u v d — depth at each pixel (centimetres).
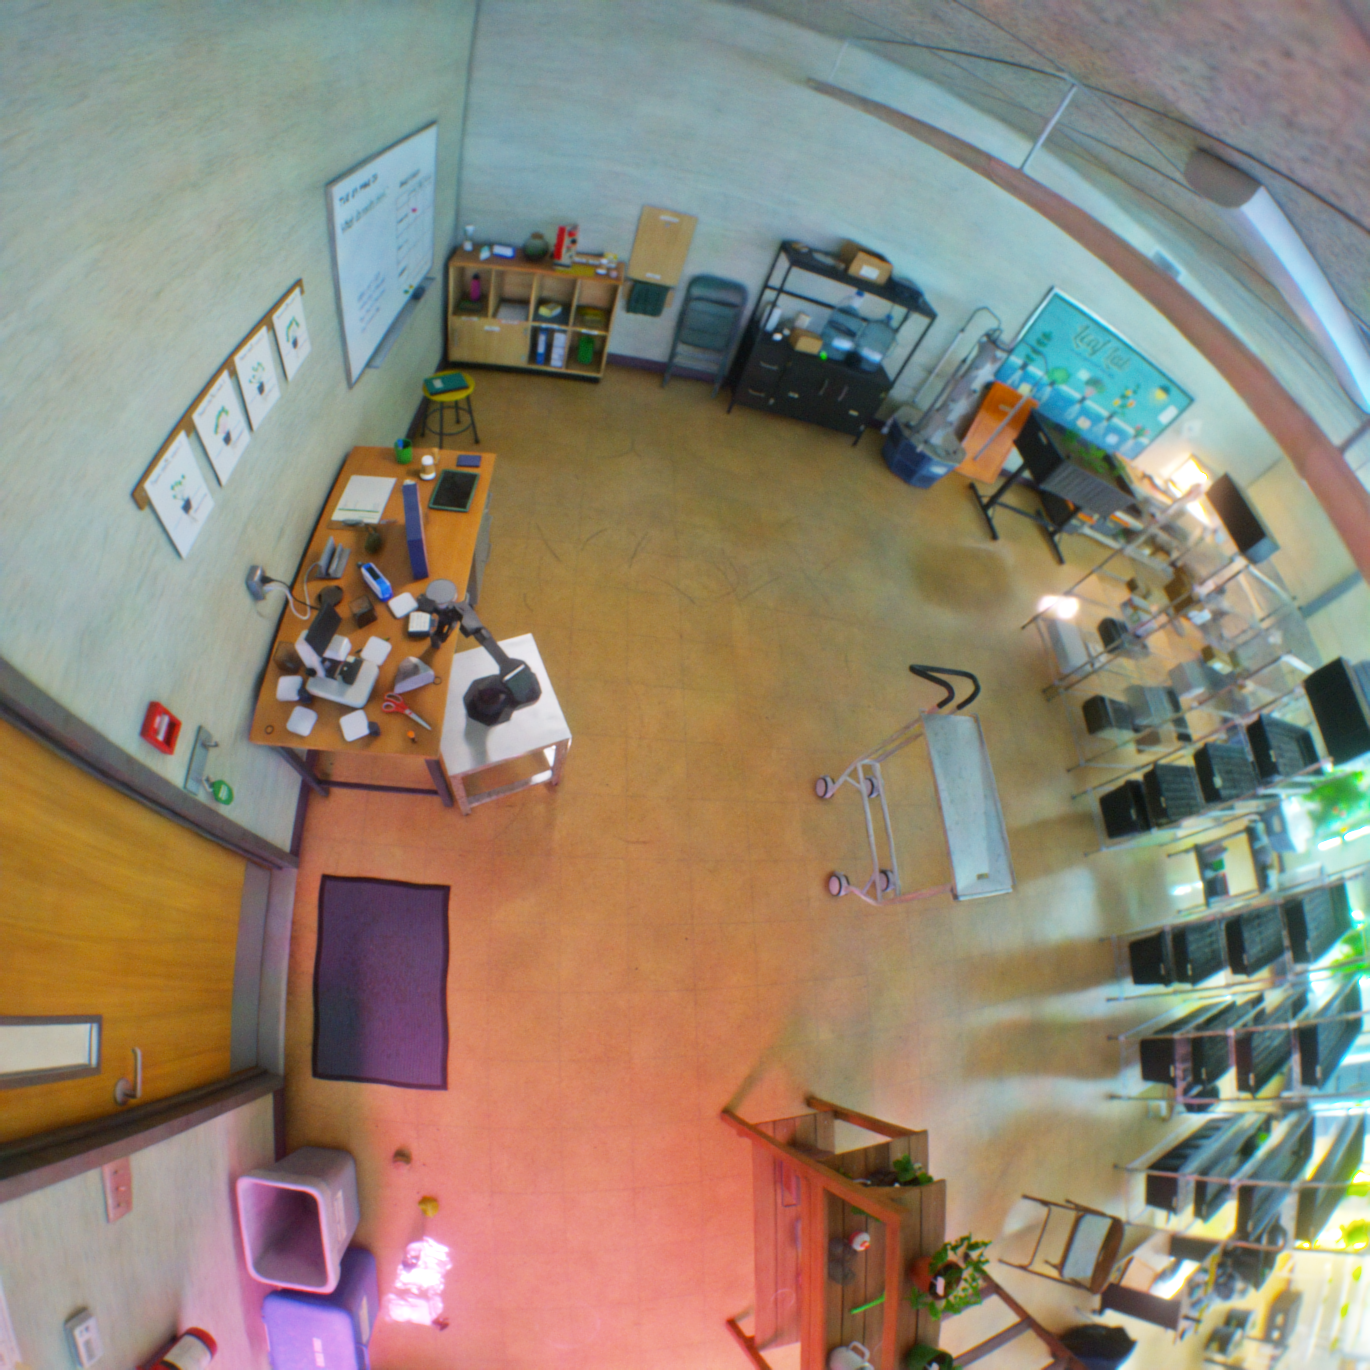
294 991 194.0
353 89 104.8
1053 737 368.2
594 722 281.3
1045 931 298.8
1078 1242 177.2
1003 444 457.2
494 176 259.9
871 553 390.1
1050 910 306.0
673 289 347.7
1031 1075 256.8
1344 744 161.8
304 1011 191.9
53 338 50.5
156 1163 84.6
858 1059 242.2
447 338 360.8
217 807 148.0
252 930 187.4
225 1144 121.9
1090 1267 169.8
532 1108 201.5
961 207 270.8
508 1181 184.9
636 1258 180.5
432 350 329.3
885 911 278.5
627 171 266.5
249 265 104.4
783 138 242.7
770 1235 175.4
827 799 296.9
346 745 171.6
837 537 387.0
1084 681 380.2
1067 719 381.5
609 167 263.0
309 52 72.6
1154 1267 196.9
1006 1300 162.5
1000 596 417.3
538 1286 165.3
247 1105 143.4
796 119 229.2
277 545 175.2
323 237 138.1
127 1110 88.4
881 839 295.4
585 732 277.9
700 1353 161.9
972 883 193.5
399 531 210.0
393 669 186.5
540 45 179.4
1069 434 371.5
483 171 255.2
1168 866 355.2
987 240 290.6
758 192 280.8
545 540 320.1
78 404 63.8
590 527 332.4
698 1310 173.0
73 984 81.1
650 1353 158.4
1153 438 430.2
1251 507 217.4
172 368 90.3
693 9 162.7
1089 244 72.7
